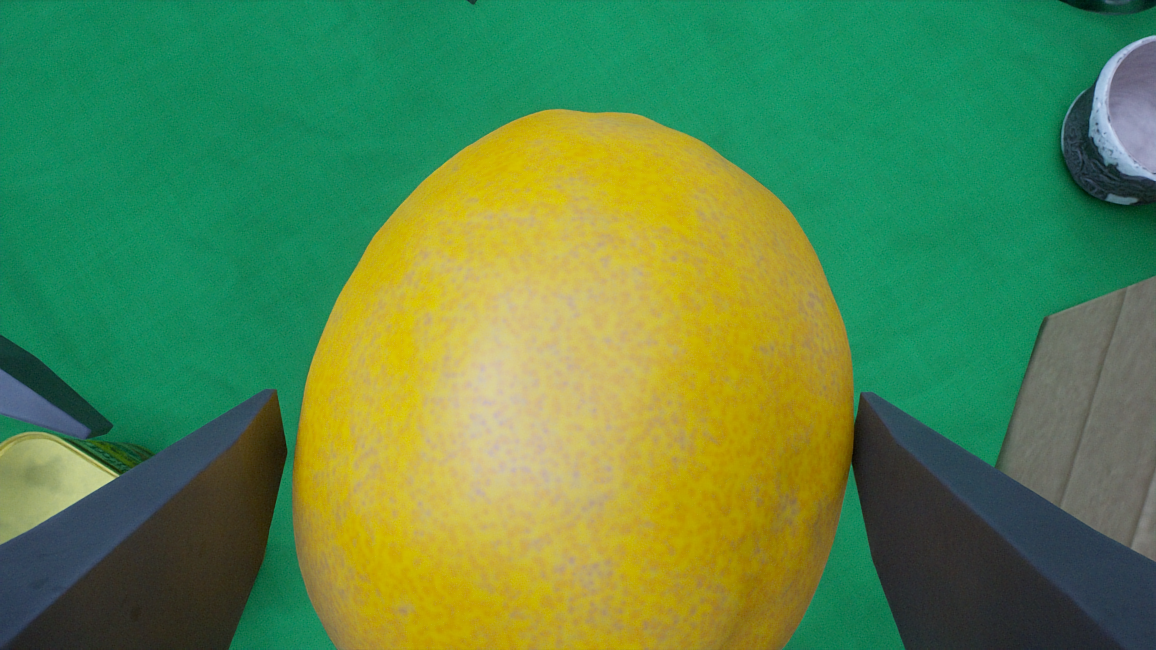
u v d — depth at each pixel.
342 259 0.480
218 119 0.489
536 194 0.113
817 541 0.118
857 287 0.483
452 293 0.109
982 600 0.095
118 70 0.492
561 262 0.108
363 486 0.107
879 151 0.494
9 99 0.489
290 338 0.474
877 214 0.489
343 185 0.486
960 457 0.107
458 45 0.497
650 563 0.102
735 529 0.106
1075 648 0.081
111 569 0.086
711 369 0.106
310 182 0.485
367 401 0.111
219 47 0.495
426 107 0.492
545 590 0.101
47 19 0.495
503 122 0.492
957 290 0.484
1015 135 0.497
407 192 0.486
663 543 0.102
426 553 0.103
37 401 0.119
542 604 0.102
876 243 0.487
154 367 0.471
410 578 0.104
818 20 0.503
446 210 0.117
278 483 0.124
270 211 0.483
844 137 0.494
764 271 0.115
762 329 0.111
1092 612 0.079
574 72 0.497
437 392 0.105
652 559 0.102
